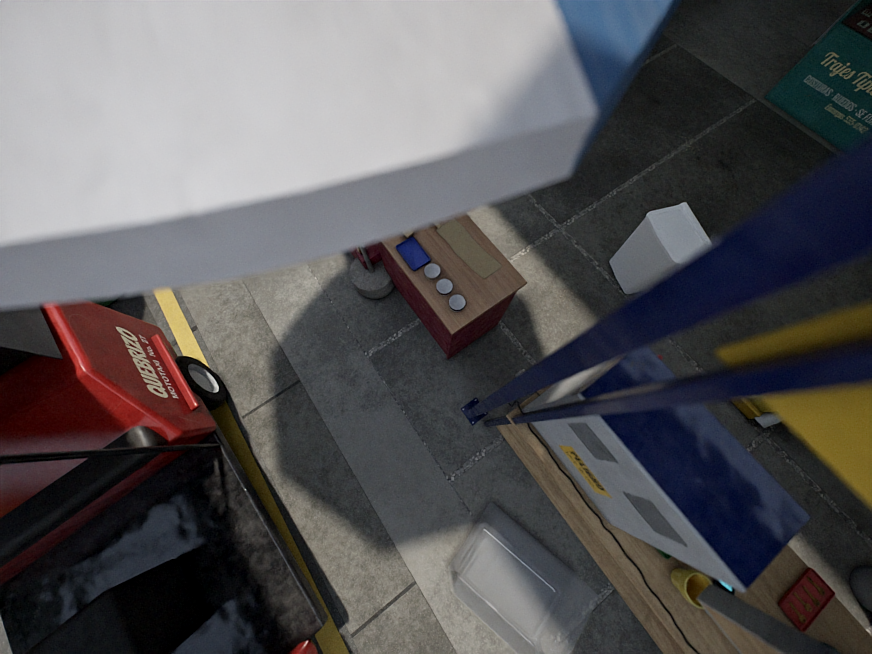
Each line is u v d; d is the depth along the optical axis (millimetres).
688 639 1104
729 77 3303
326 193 305
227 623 1543
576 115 289
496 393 1216
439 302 1672
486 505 2015
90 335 1463
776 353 321
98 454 1158
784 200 212
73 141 267
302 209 317
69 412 1337
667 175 2881
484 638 1799
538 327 2403
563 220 2717
